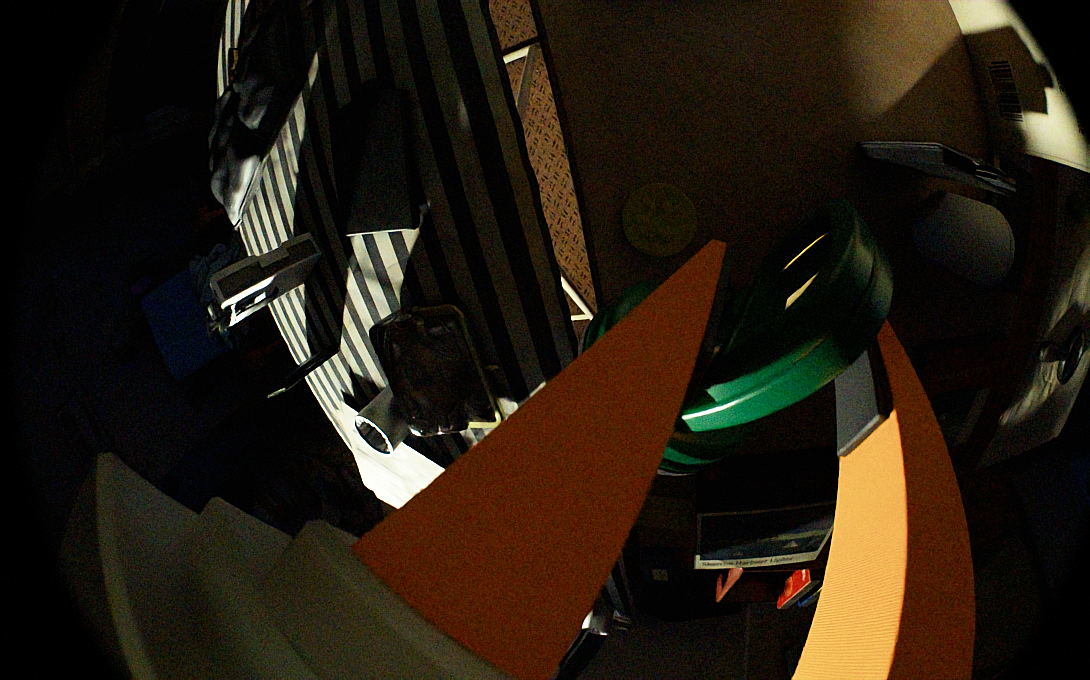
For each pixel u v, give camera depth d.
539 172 0.880
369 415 0.243
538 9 0.148
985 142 0.070
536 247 0.190
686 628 1.139
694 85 0.153
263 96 0.130
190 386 1.512
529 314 0.203
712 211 0.191
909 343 0.175
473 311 0.213
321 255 0.234
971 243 0.088
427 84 0.143
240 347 0.991
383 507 1.104
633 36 0.146
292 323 0.302
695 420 0.060
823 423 0.236
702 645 1.035
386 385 0.291
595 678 1.008
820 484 0.215
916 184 0.123
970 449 0.202
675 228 0.199
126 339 0.731
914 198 0.129
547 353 0.215
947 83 0.068
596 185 0.205
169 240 1.295
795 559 0.250
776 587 0.333
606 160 0.194
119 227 0.780
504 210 0.174
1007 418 0.139
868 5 0.070
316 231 0.222
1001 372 0.158
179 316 0.900
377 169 0.168
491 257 0.190
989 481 0.601
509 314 0.206
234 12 0.108
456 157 0.164
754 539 0.246
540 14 0.150
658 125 0.173
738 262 0.201
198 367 1.016
